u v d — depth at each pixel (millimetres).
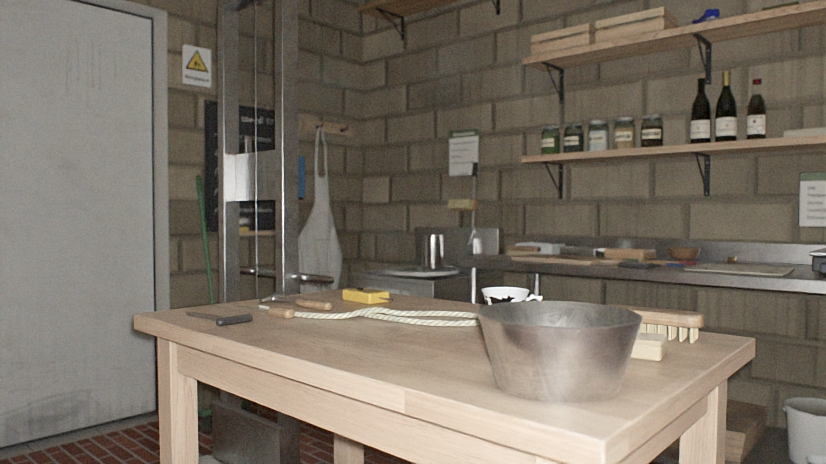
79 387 2828
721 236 2501
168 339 1145
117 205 2944
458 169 3432
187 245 3067
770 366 2386
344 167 3860
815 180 2264
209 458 2045
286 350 921
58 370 2757
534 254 2588
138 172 3018
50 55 2700
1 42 2553
